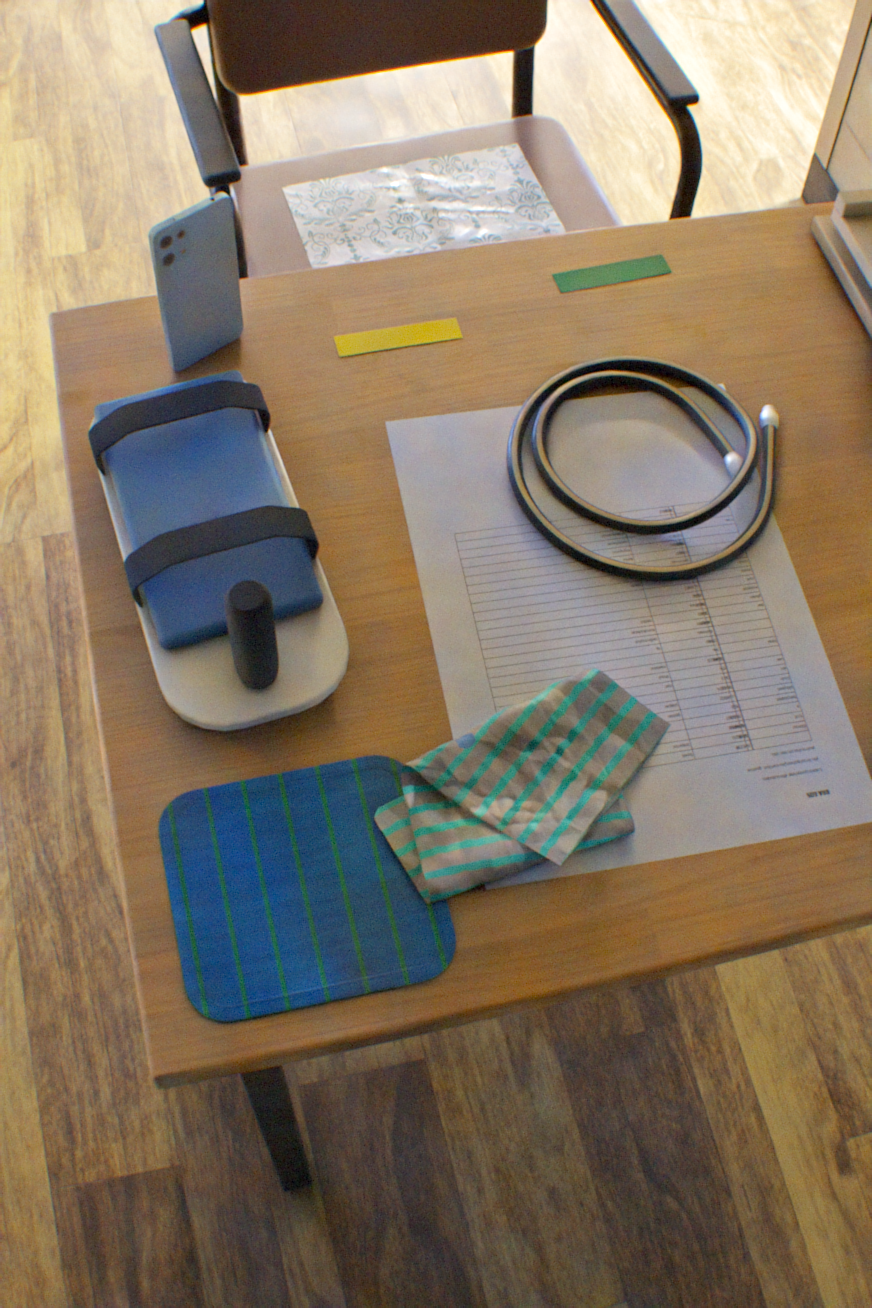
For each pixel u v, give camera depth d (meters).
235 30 1.579
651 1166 1.592
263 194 1.720
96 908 1.731
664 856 0.991
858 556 1.130
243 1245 1.530
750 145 2.517
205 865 0.974
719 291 1.279
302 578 1.038
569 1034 1.671
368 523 1.129
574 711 1.029
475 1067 1.647
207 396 1.089
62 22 2.659
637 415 1.197
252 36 1.592
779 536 1.137
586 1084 1.640
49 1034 1.646
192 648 1.023
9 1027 1.648
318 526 1.126
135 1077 1.624
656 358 1.217
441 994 0.935
